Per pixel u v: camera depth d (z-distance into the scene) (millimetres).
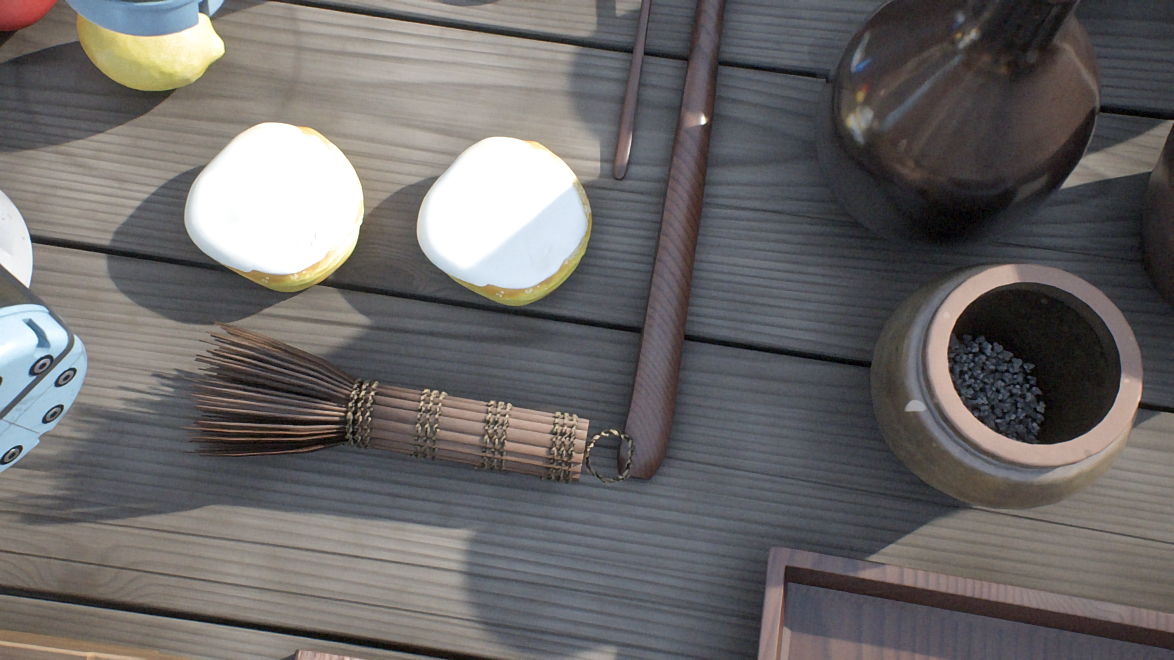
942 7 549
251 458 661
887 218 611
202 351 677
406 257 689
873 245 686
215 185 669
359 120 712
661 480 653
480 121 710
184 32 676
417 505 652
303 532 650
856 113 582
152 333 680
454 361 673
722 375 668
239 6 731
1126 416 537
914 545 643
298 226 660
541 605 638
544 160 669
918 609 624
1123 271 680
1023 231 687
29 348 494
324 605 640
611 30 723
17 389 506
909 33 559
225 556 648
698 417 662
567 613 637
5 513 656
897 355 569
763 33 721
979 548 642
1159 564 638
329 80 718
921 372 559
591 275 685
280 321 680
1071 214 689
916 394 557
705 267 685
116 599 643
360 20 728
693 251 668
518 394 667
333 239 660
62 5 733
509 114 711
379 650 635
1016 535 643
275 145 674
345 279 687
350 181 671
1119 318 549
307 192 665
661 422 641
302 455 661
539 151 672
